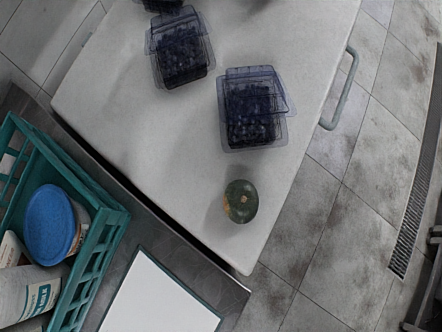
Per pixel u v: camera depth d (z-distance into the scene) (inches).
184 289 18.44
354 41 60.94
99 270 17.00
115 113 20.61
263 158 20.01
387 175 54.48
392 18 63.18
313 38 22.10
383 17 63.05
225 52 21.67
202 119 20.54
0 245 18.07
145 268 18.63
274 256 51.33
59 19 21.89
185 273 18.81
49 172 19.43
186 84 21.08
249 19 22.36
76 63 21.55
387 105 57.75
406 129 56.69
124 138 20.22
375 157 55.23
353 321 48.67
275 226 52.41
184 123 20.47
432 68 60.53
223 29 22.12
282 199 19.50
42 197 15.06
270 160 19.98
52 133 20.72
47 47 22.13
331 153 55.27
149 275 18.54
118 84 21.10
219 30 22.09
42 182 19.27
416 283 49.81
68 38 24.34
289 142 20.25
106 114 20.60
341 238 51.94
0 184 19.84
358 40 61.05
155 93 20.93
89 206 18.98
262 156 20.04
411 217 52.71
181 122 20.48
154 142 20.17
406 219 53.22
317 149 55.40
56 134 20.70
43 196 15.07
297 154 20.08
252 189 17.78
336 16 22.69
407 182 54.21
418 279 49.97
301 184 53.99
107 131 20.33
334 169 54.63
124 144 20.13
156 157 19.96
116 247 18.30
